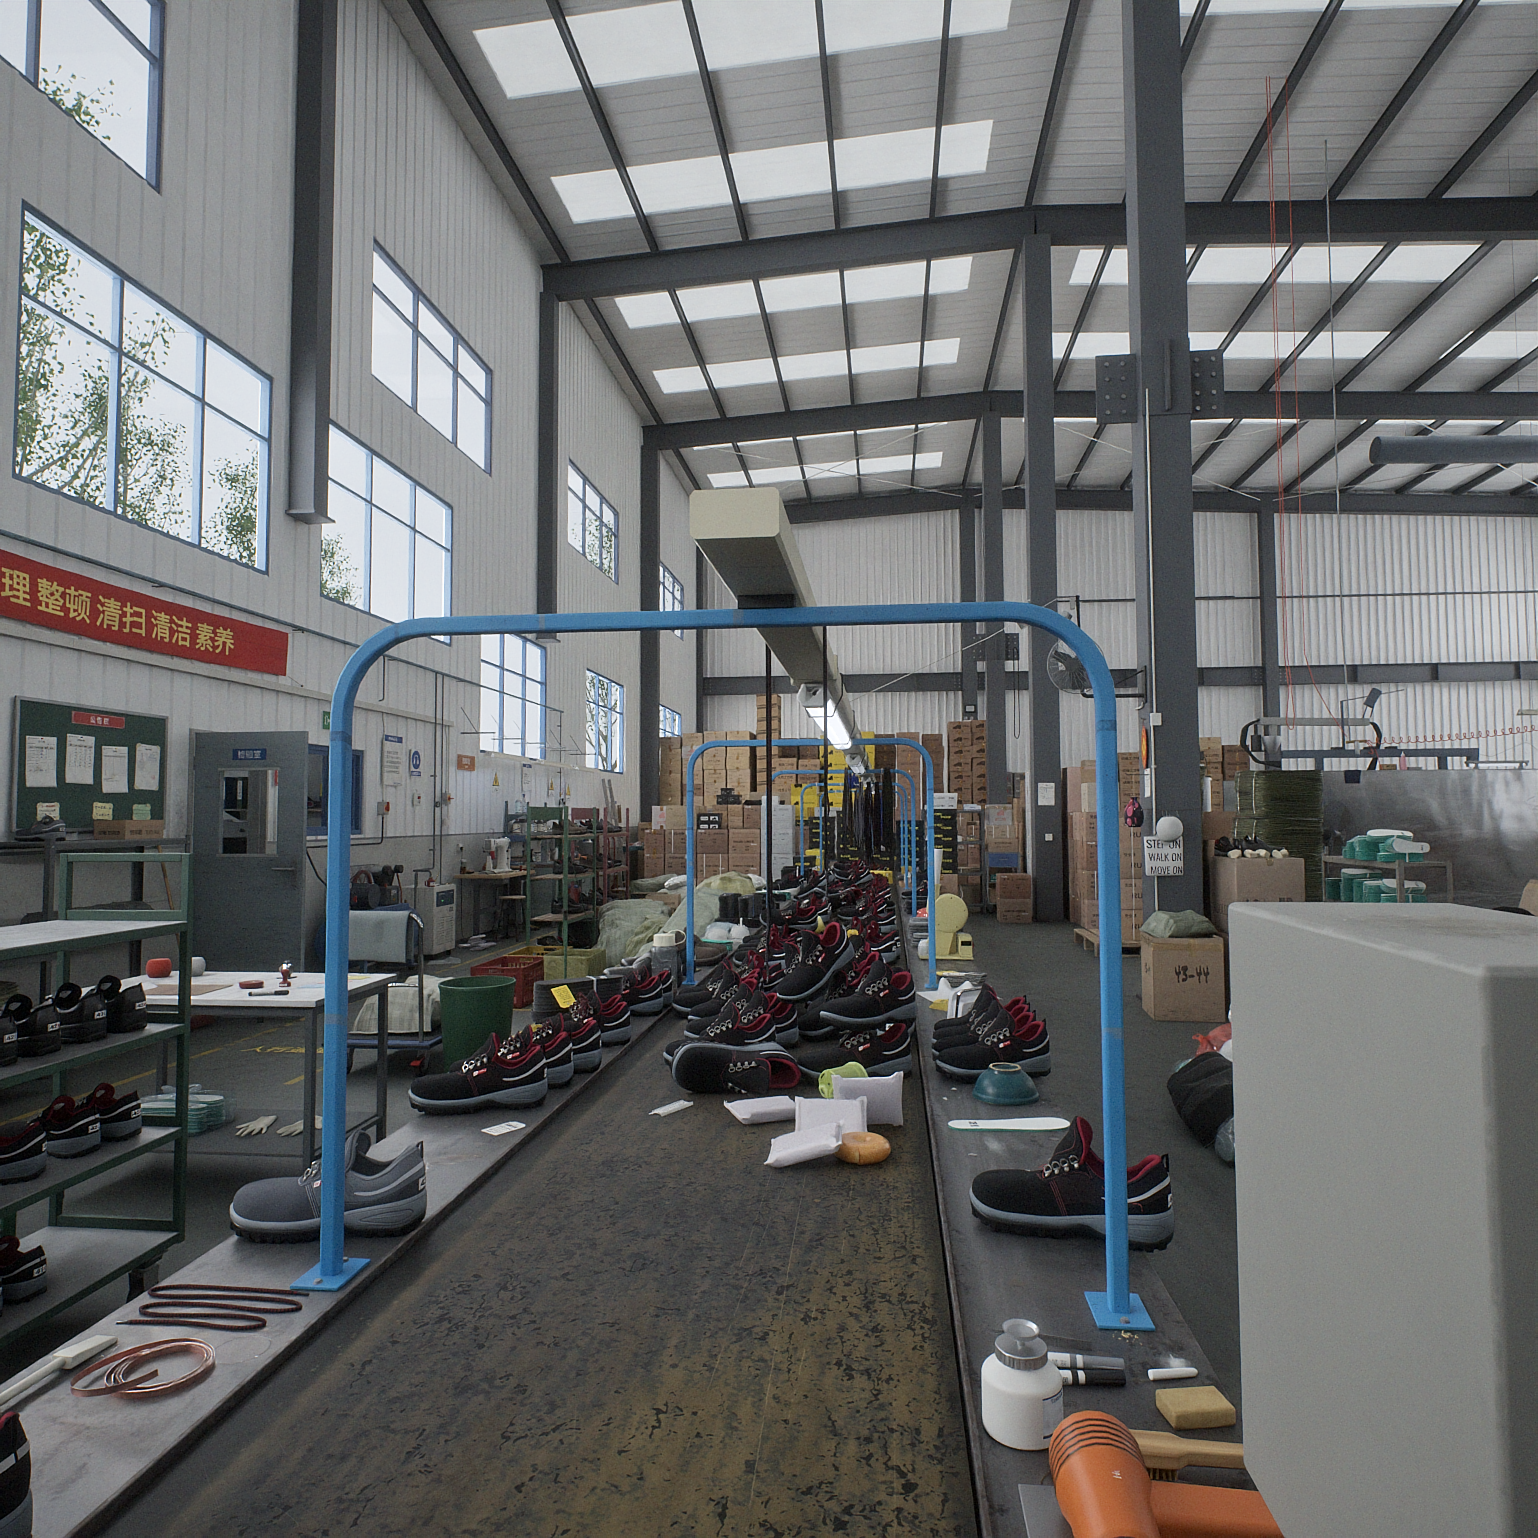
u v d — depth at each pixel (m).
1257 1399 0.644
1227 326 17.042
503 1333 1.258
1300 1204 0.573
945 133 12.428
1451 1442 0.420
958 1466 0.997
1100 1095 4.978
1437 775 10.687
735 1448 1.027
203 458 7.315
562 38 10.350
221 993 3.722
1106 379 7.686
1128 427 21.549
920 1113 2.179
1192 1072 4.467
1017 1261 1.454
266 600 7.969
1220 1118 4.194
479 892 11.278
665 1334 1.254
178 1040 2.934
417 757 10.497
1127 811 7.406
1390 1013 0.468
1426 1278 0.439
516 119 11.703
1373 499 24.501
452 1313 1.309
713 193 13.335
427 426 10.853
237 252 7.683
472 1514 0.931
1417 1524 0.448
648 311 16.269
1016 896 13.024
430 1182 1.780
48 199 5.944
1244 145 12.540
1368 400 18.949
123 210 6.532
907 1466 0.997
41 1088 5.202
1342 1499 0.523
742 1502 0.946
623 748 18.847
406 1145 1.982
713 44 10.804
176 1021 2.941
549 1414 1.087
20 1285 2.472
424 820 10.648
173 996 3.664
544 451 14.262
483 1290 1.373
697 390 19.255
